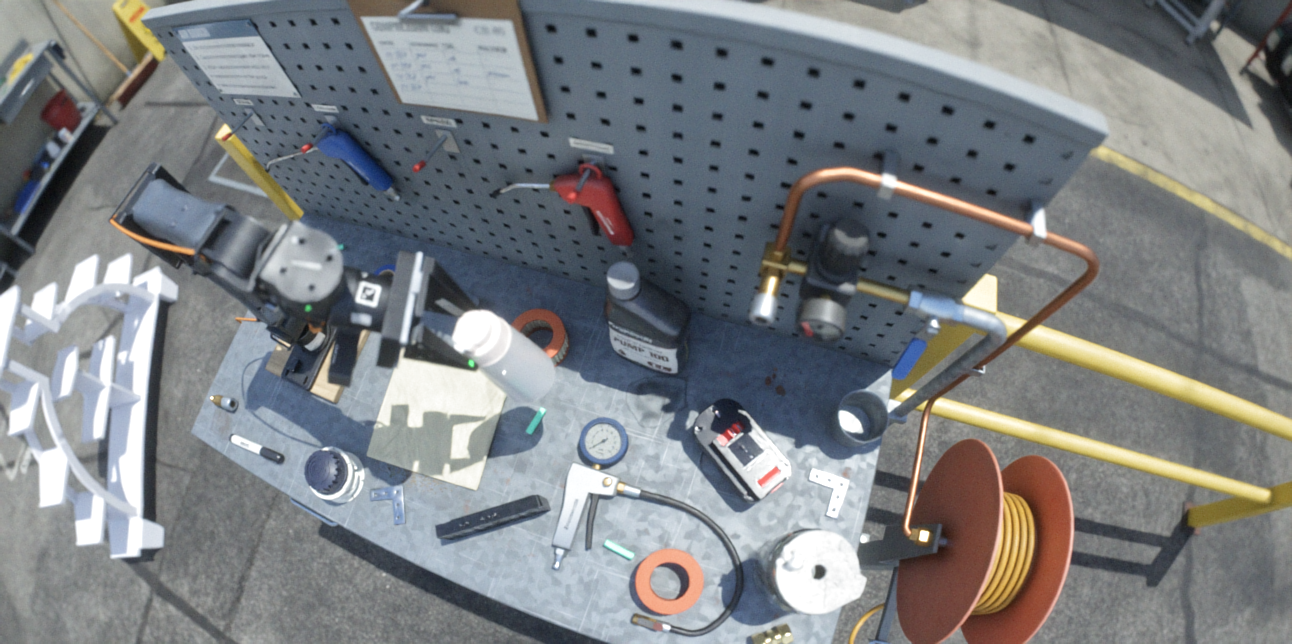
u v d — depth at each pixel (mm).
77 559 1546
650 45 433
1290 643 975
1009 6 2500
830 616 682
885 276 617
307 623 1470
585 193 628
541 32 453
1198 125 2097
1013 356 1672
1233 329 1596
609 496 778
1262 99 2222
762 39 387
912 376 1045
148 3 2971
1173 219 1849
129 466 1596
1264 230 1780
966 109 371
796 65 402
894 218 524
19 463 1748
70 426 1817
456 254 966
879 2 2494
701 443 748
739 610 698
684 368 850
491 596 727
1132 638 1205
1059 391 1602
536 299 917
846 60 375
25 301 2199
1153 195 1909
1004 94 338
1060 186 390
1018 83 339
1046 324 1707
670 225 680
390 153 726
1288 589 1081
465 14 443
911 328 700
